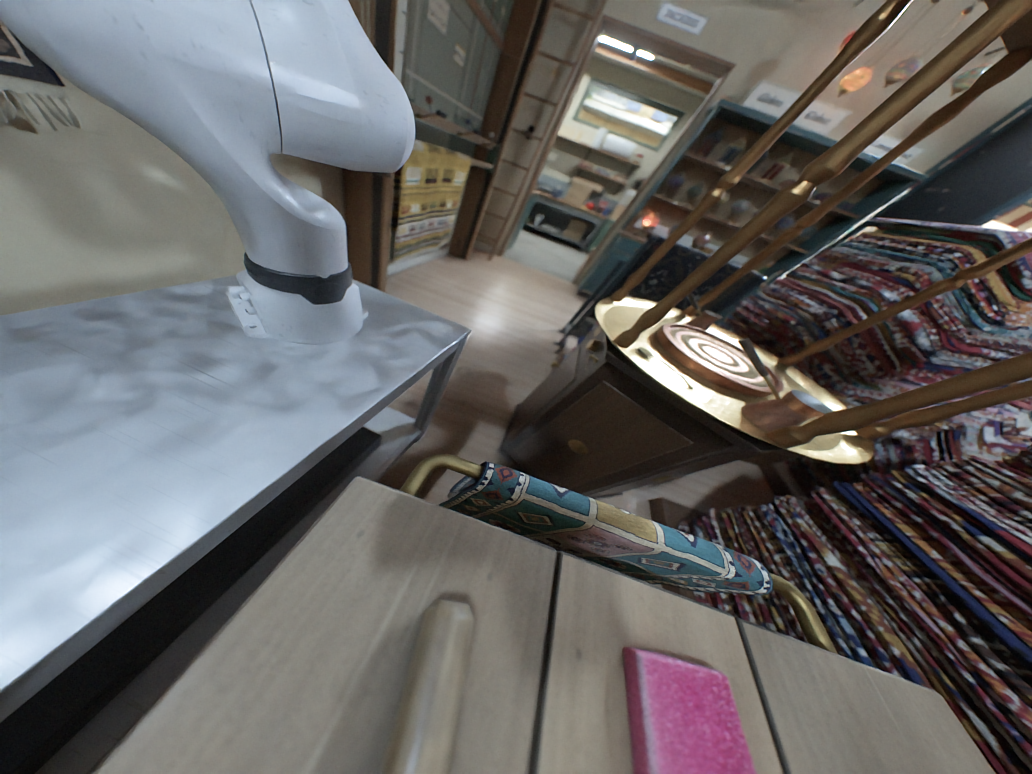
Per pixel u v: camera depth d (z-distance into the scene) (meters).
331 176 1.226
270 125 0.222
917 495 0.570
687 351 0.607
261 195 0.253
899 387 0.905
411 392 1.253
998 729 0.399
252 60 0.191
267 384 0.339
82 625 0.171
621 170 4.679
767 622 0.676
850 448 0.504
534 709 0.131
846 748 0.153
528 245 4.379
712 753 0.128
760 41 1.823
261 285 0.346
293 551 0.150
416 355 0.465
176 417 0.280
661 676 0.145
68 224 0.676
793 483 1.443
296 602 0.135
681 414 0.529
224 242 1.001
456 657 0.123
